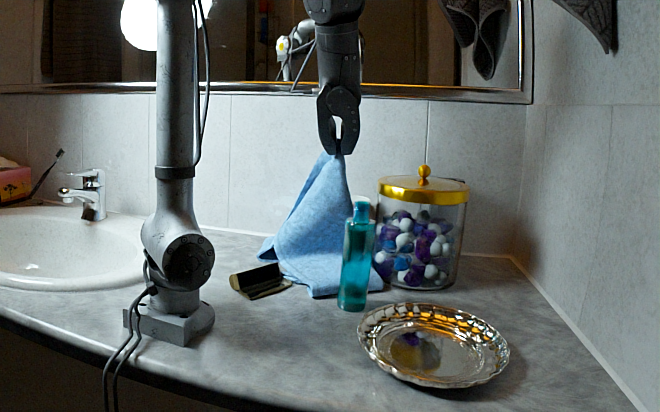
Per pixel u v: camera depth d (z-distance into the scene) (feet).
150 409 1.455
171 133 1.540
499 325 1.443
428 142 2.370
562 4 1.472
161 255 1.467
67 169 3.505
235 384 1.236
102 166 3.350
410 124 2.409
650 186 0.958
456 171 2.307
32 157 3.670
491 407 0.980
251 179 2.854
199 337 1.527
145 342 1.479
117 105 3.251
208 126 2.955
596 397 0.900
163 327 1.489
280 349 1.435
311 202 2.145
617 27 1.188
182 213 1.567
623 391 0.887
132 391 1.482
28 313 1.632
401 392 1.125
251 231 2.877
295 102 2.697
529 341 1.288
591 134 1.369
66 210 3.165
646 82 1.023
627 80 1.139
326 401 1.124
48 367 1.666
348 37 1.818
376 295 1.849
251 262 2.334
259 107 2.797
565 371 1.063
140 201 3.226
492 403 0.996
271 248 2.532
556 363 1.117
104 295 1.865
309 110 2.663
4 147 3.821
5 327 1.639
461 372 1.179
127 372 1.380
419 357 1.304
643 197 0.991
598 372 1.010
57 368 1.642
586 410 0.861
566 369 1.072
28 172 3.636
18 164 3.755
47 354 1.658
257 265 2.287
